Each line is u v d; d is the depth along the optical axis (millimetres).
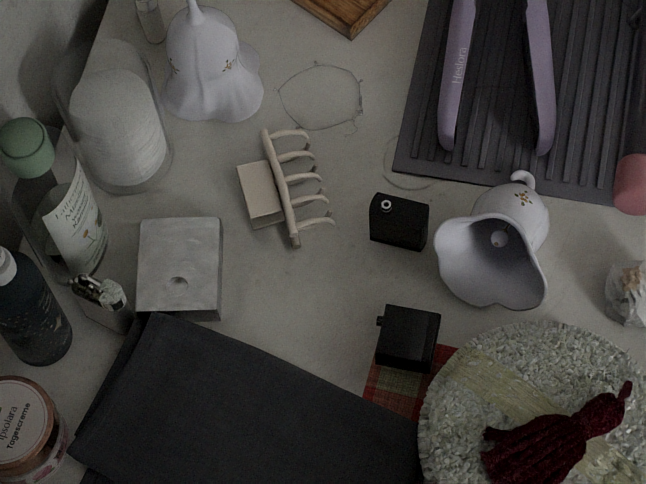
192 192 919
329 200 912
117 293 827
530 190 856
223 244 900
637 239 888
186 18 893
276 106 948
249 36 977
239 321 874
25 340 821
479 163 915
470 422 776
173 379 849
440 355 854
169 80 945
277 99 951
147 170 912
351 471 812
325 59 964
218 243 878
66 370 864
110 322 859
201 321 874
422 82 949
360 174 920
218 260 872
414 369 840
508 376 786
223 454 823
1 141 760
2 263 757
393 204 866
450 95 904
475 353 799
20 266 780
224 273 890
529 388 782
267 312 876
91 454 828
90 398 854
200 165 929
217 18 899
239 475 817
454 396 785
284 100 950
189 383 845
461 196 908
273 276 888
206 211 912
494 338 805
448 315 869
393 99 946
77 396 855
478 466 764
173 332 852
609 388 783
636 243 886
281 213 900
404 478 789
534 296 837
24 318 794
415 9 981
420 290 878
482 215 814
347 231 900
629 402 780
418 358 832
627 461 763
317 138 935
